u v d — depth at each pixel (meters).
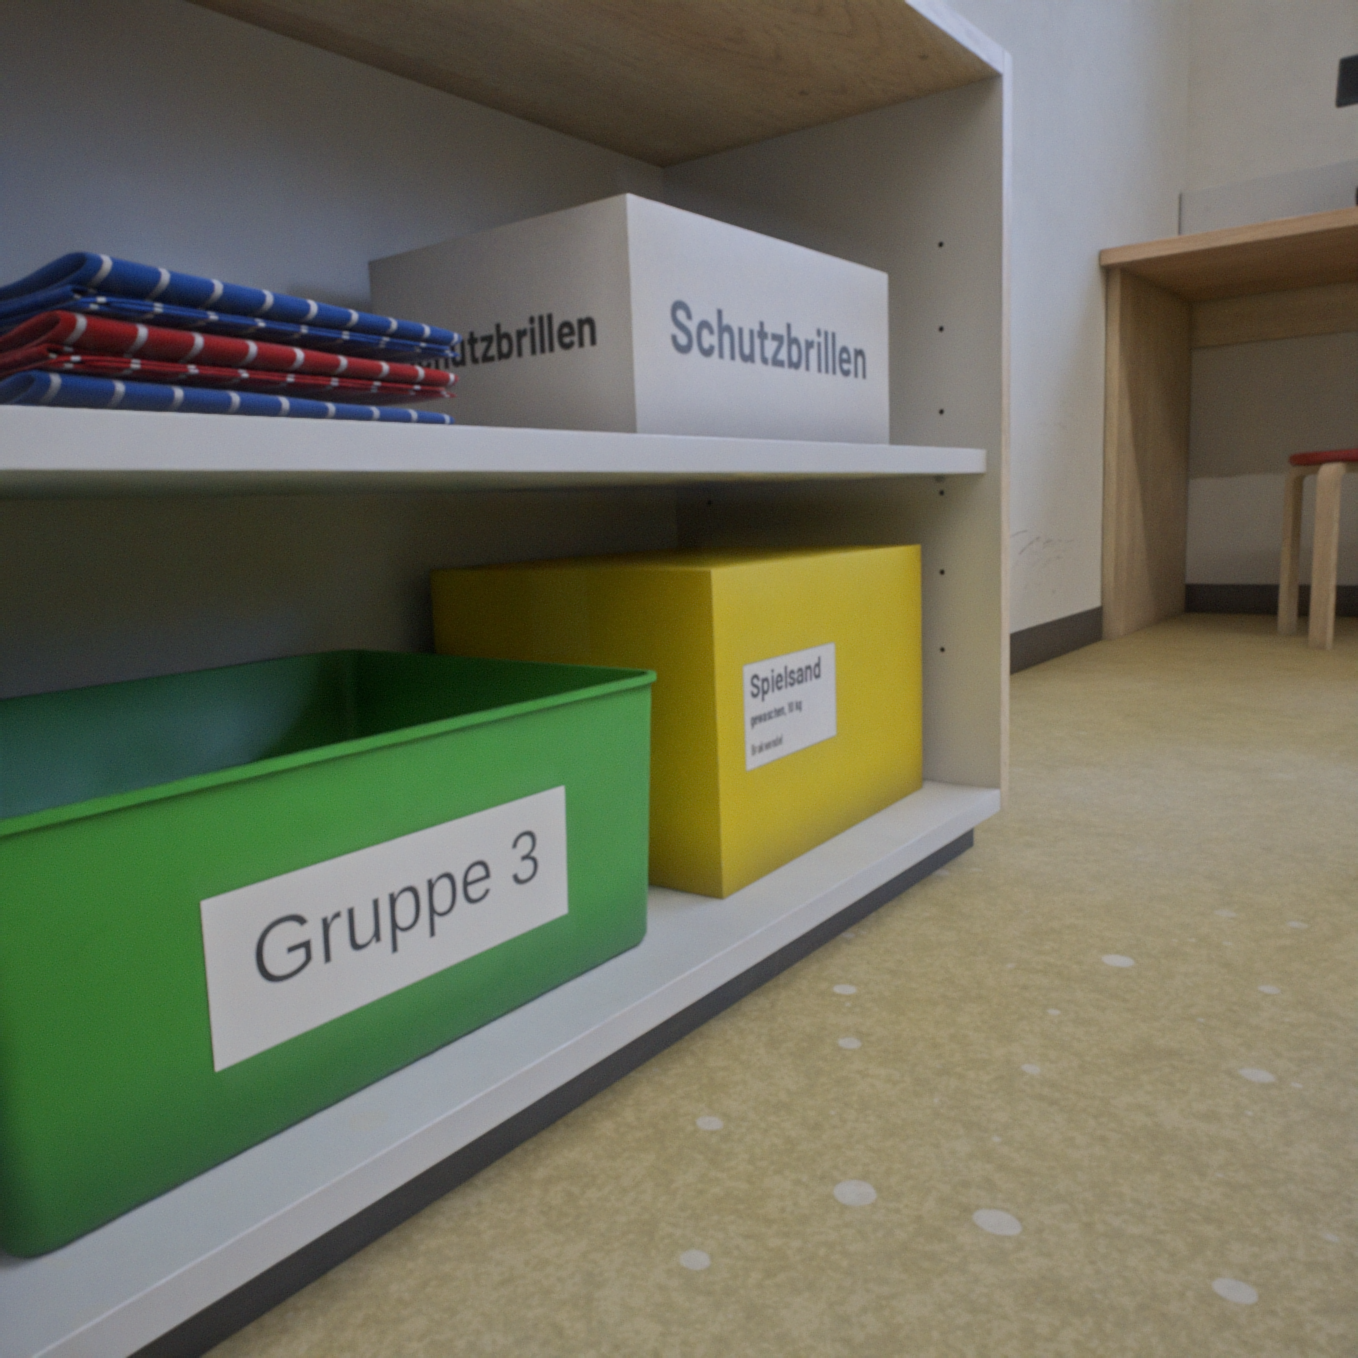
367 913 0.452
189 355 0.421
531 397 0.647
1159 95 2.314
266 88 0.699
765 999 0.665
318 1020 0.438
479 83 0.797
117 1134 0.377
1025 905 0.801
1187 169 2.507
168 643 0.670
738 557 0.788
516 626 0.737
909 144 0.870
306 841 0.425
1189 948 0.715
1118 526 2.177
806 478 0.817
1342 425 2.397
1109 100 2.061
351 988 0.449
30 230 0.596
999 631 0.882
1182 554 2.591
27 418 0.316
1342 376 2.384
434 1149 0.439
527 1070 0.478
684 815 0.678
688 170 0.997
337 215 0.746
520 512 0.897
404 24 0.697
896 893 0.826
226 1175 0.407
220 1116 0.408
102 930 0.366
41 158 0.598
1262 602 2.536
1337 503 1.929
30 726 0.593
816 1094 0.556
